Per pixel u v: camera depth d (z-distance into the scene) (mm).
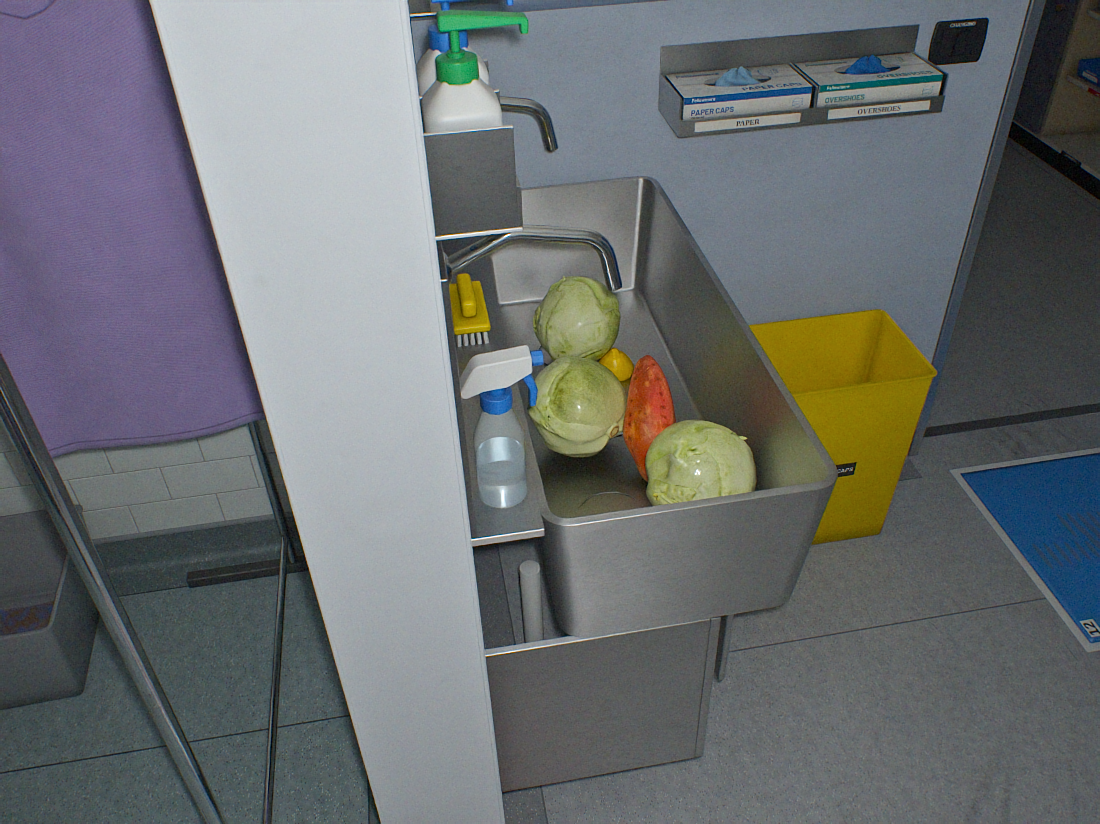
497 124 813
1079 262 3303
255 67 638
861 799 1776
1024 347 2910
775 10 1735
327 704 1974
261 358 779
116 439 1415
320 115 666
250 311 751
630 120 1817
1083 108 3834
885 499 2222
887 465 2145
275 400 807
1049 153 3922
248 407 1446
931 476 2467
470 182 824
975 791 1781
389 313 774
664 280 1757
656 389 1449
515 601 2178
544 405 1437
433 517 924
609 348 1668
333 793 1816
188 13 610
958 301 2228
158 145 1165
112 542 2233
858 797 1779
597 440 1455
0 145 1117
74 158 1142
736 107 1694
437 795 1232
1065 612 2104
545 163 1840
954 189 2043
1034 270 3269
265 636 2119
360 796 1810
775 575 1226
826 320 2173
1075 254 3348
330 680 2021
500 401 1020
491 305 1460
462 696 1110
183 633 2132
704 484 1295
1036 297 3133
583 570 1145
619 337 1797
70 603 1986
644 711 1378
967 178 2032
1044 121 3852
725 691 1971
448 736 1155
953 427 2616
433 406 841
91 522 2188
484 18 778
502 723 1333
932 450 2547
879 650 2041
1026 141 4057
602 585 1173
